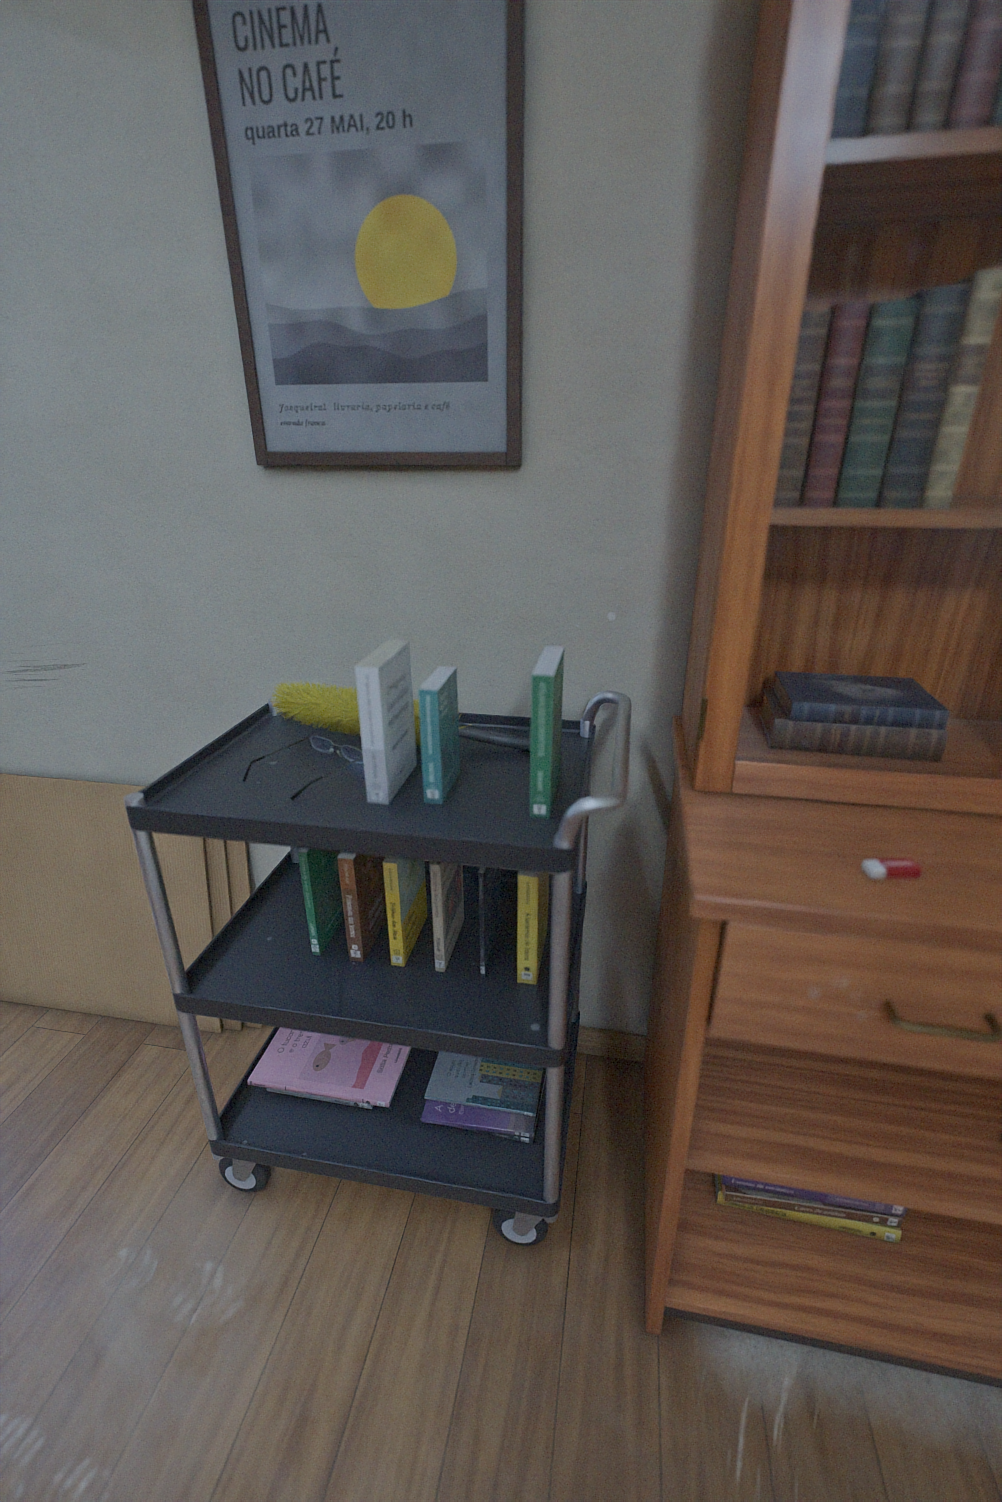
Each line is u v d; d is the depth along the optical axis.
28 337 1.202
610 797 0.838
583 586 1.195
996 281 0.746
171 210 1.084
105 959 1.672
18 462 1.298
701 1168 0.969
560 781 1.072
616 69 0.921
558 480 1.134
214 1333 1.111
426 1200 1.300
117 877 1.603
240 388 1.170
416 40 0.932
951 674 1.128
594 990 1.543
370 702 0.944
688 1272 1.098
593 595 1.198
